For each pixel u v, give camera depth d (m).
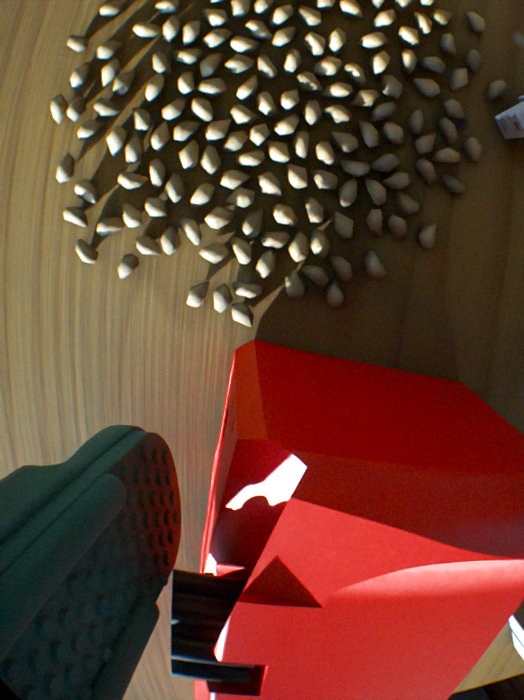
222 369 0.092
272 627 0.054
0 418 0.078
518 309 0.109
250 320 0.089
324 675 0.061
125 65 0.069
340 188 0.087
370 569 0.054
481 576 0.062
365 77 0.084
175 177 0.077
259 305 0.091
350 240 0.093
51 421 0.082
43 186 0.070
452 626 0.065
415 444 0.067
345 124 0.086
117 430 0.066
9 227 0.070
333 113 0.081
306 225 0.089
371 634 0.060
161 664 0.110
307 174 0.086
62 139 0.069
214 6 0.071
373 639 0.060
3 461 0.080
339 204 0.090
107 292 0.080
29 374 0.078
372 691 0.066
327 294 0.092
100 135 0.072
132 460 0.061
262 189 0.083
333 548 0.053
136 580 0.055
